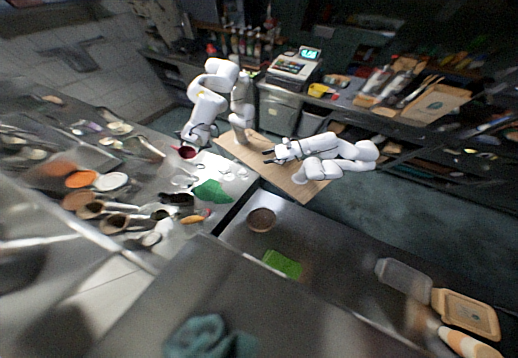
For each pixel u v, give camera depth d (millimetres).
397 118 1146
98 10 1315
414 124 1113
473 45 1847
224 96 1719
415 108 1074
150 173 836
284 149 585
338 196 1701
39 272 221
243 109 848
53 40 1223
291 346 246
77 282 217
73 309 307
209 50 1316
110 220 555
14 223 256
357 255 648
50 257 231
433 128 1095
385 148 1521
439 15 2171
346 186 1775
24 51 1150
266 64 1572
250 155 1146
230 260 309
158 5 1406
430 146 1244
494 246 1464
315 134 1982
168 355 221
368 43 2467
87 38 1354
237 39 1481
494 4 1927
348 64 2920
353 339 253
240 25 1346
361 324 263
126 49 1602
